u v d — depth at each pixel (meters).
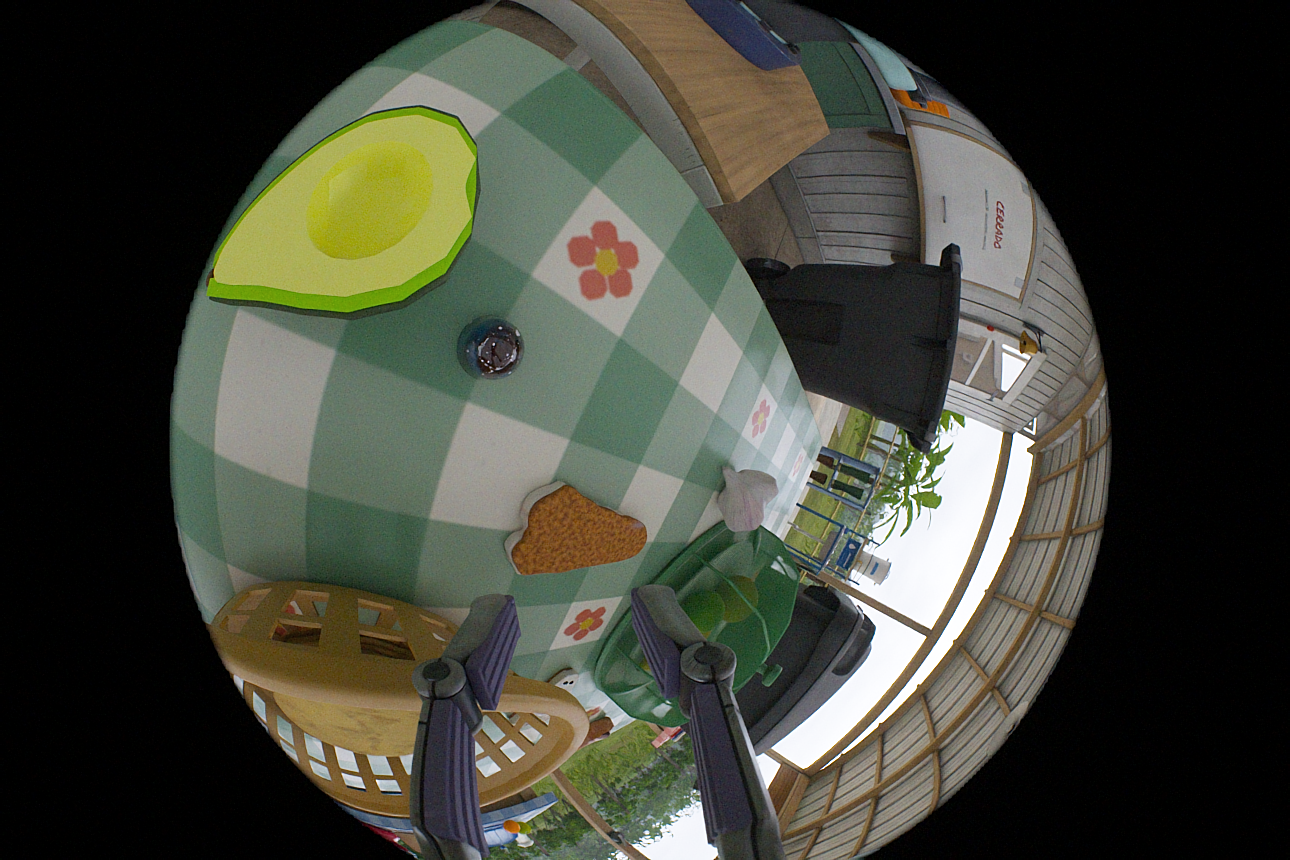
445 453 0.113
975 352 1.851
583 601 0.213
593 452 0.170
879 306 0.865
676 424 0.211
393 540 0.104
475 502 0.130
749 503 0.260
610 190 0.115
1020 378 0.955
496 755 0.136
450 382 0.105
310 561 0.073
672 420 0.207
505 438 0.131
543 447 0.147
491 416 0.123
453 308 0.095
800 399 0.380
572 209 0.108
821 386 1.170
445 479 0.116
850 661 0.584
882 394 0.925
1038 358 0.667
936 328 0.695
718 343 0.212
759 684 0.699
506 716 0.201
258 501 0.051
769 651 0.276
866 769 1.106
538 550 0.152
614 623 0.257
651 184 0.126
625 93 0.122
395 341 0.084
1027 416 1.116
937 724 0.801
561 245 0.113
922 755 0.584
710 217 0.162
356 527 0.090
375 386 0.084
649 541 0.242
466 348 0.094
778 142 0.183
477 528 0.135
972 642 1.189
